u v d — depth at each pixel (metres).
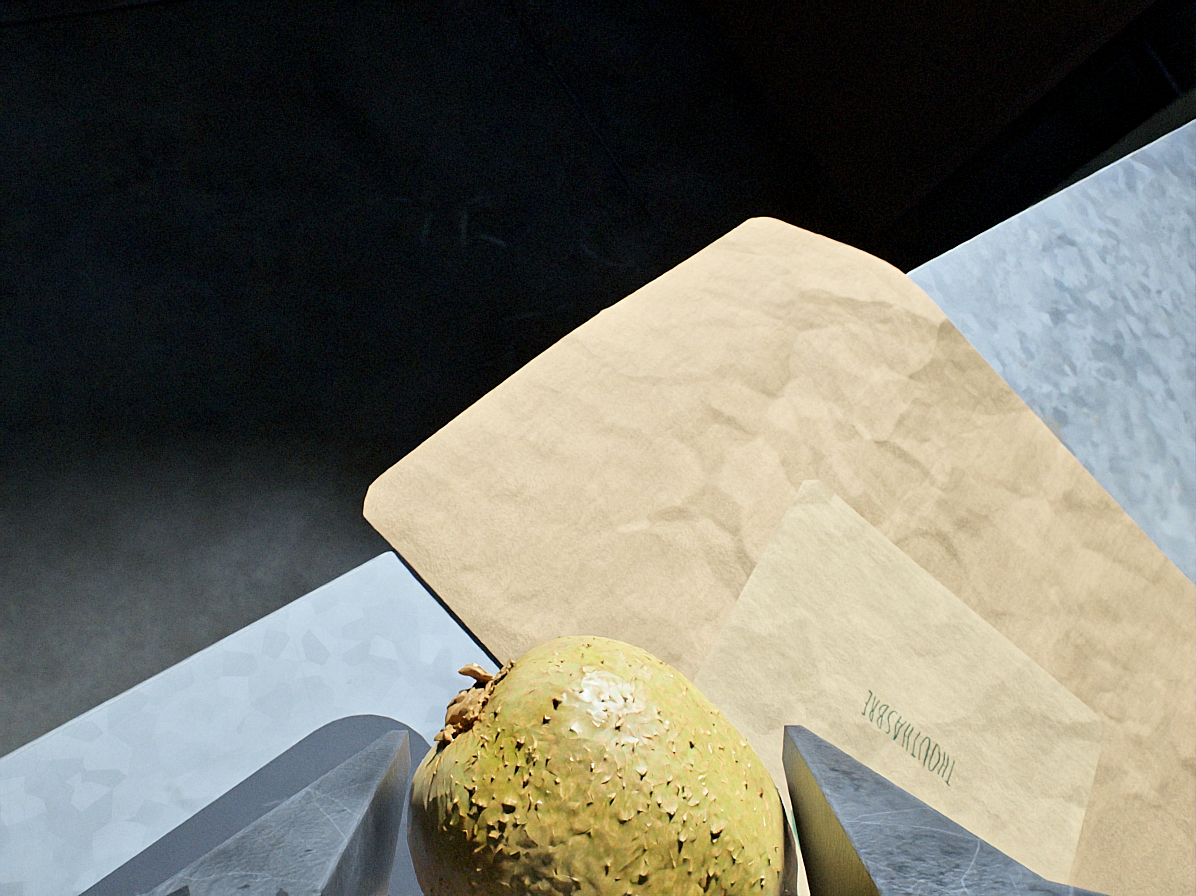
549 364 0.335
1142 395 0.468
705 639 0.313
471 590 0.285
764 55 1.456
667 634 0.308
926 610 0.355
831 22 1.348
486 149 1.447
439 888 0.117
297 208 1.274
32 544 0.996
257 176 1.266
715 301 0.386
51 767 0.227
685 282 0.393
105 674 0.981
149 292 1.147
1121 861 0.351
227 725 0.246
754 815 0.117
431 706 0.269
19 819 0.221
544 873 0.108
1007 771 0.343
